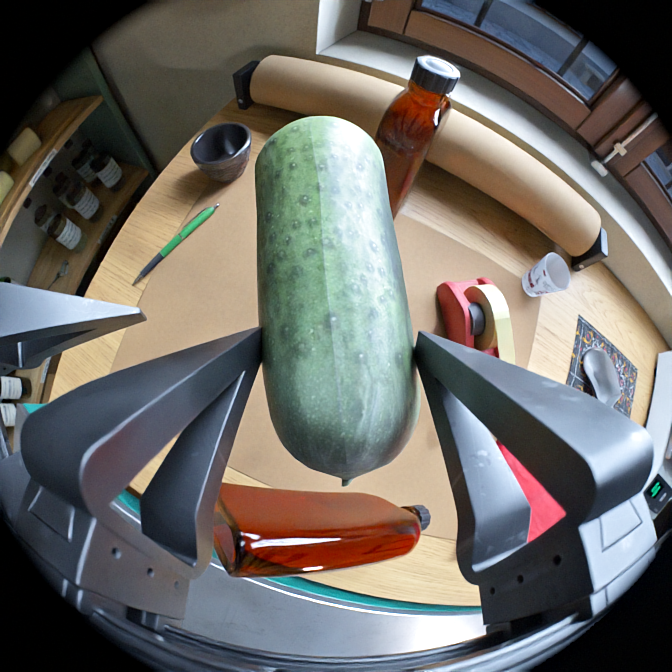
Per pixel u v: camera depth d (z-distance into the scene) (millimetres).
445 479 297
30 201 428
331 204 88
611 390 322
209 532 59
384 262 93
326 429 78
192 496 57
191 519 53
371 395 81
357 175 94
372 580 268
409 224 342
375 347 84
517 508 55
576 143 315
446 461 74
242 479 278
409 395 89
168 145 639
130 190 695
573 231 289
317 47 275
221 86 392
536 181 274
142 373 51
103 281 296
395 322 90
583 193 298
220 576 254
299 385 82
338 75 267
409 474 295
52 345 70
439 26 229
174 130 563
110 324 78
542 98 261
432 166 365
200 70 351
